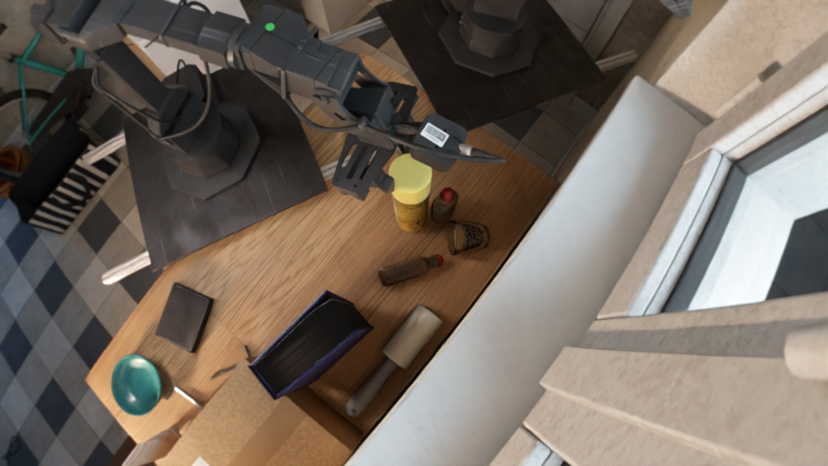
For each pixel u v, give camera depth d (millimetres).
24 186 1475
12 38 1363
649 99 482
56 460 1353
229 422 542
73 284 1551
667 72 455
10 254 1586
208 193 717
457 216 740
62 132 1503
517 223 736
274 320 697
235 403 550
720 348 186
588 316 417
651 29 1113
